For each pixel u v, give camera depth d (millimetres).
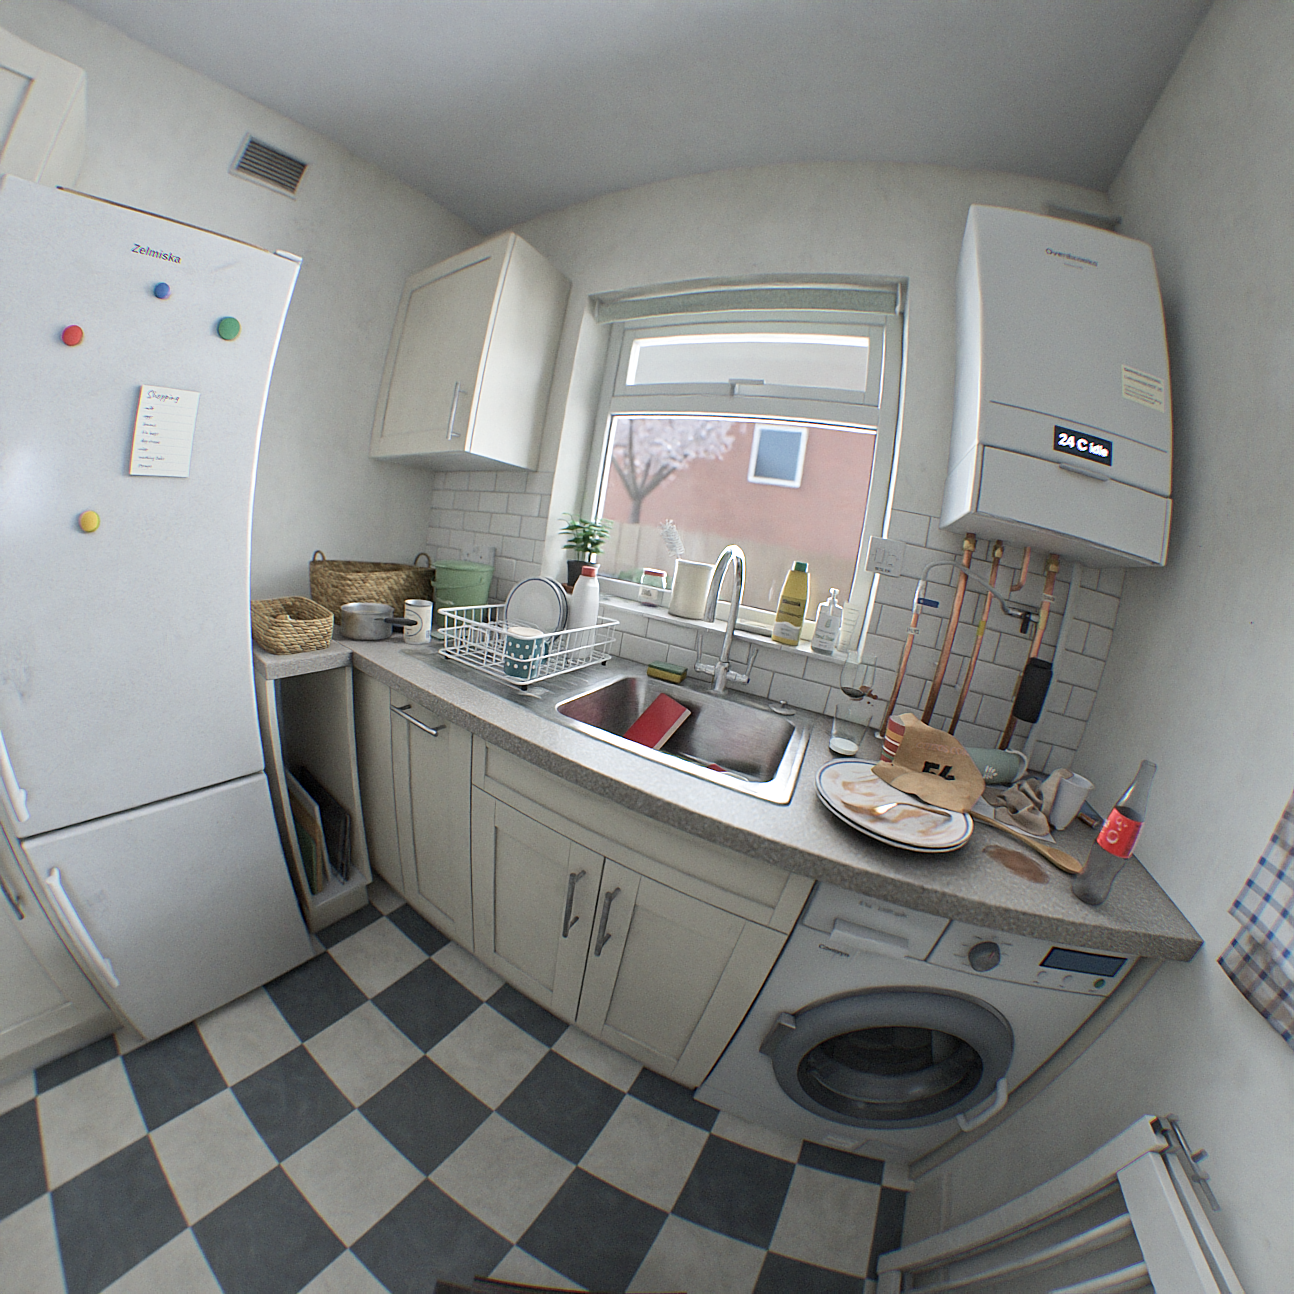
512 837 811
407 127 739
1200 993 164
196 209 526
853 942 500
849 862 468
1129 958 296
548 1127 614
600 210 1154
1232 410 260
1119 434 440
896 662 939
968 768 630
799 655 1054
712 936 610
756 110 662
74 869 350
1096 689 692
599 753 687
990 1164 290
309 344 1027
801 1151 557
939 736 683
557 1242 348
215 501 560
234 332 479
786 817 564
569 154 931
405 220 1096
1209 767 302
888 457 1031
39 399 239
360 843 1056
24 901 261
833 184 801
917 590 855
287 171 672
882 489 1052
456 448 1121
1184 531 425
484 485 1503
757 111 665
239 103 419
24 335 183
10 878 247
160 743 529
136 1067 336
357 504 1375
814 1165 515
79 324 250
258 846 725
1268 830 166
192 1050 460
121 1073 300
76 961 326
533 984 853
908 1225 307
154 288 329
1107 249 350
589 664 1107
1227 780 259
